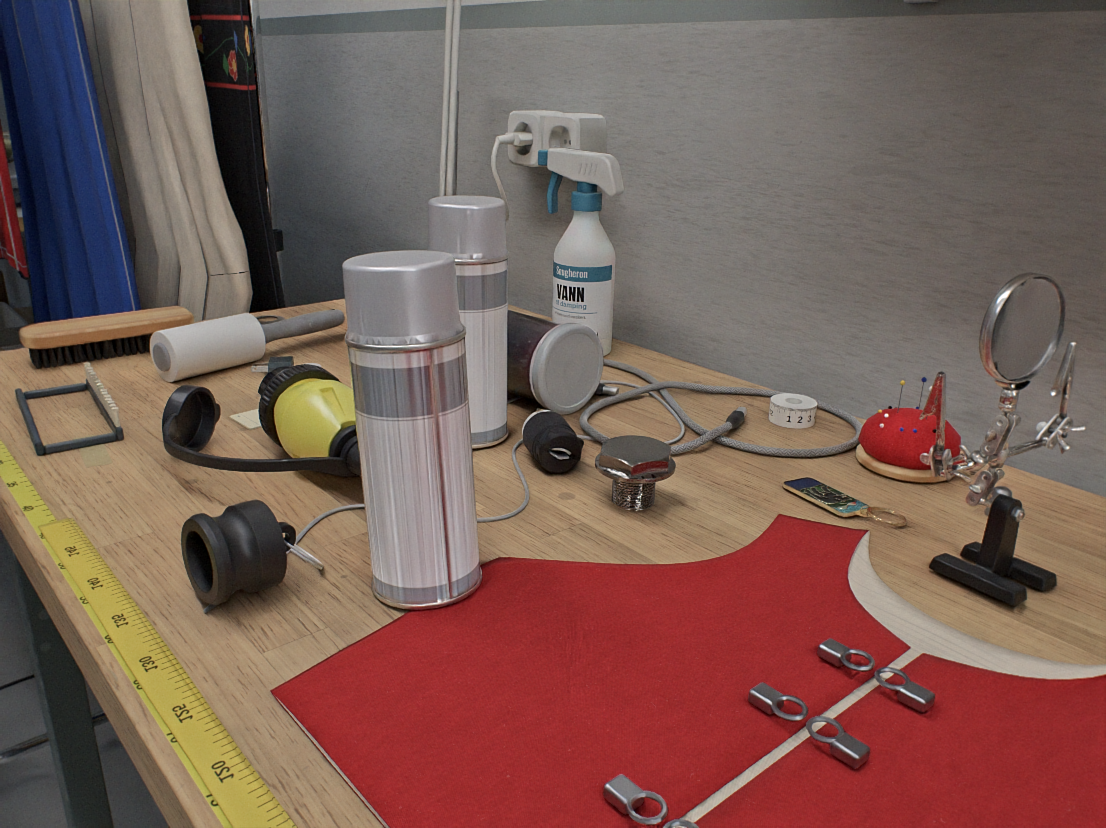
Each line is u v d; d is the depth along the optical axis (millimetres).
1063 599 554
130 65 1209
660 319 1058
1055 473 749
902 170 794
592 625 510
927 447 698
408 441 490
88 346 946
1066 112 685
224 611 523
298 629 508
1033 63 695
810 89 845
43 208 1318
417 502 502
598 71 1048
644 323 1079
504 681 462
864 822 379
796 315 911
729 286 969
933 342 806
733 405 867
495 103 1204
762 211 916
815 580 561
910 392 834
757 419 833
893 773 406
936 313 798
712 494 683
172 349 872
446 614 520
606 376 942
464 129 1269
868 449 726
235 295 1150
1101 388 708
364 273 466
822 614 526
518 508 647
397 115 1392
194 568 529
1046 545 618
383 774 398
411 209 1419
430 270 470
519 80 1157
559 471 706
